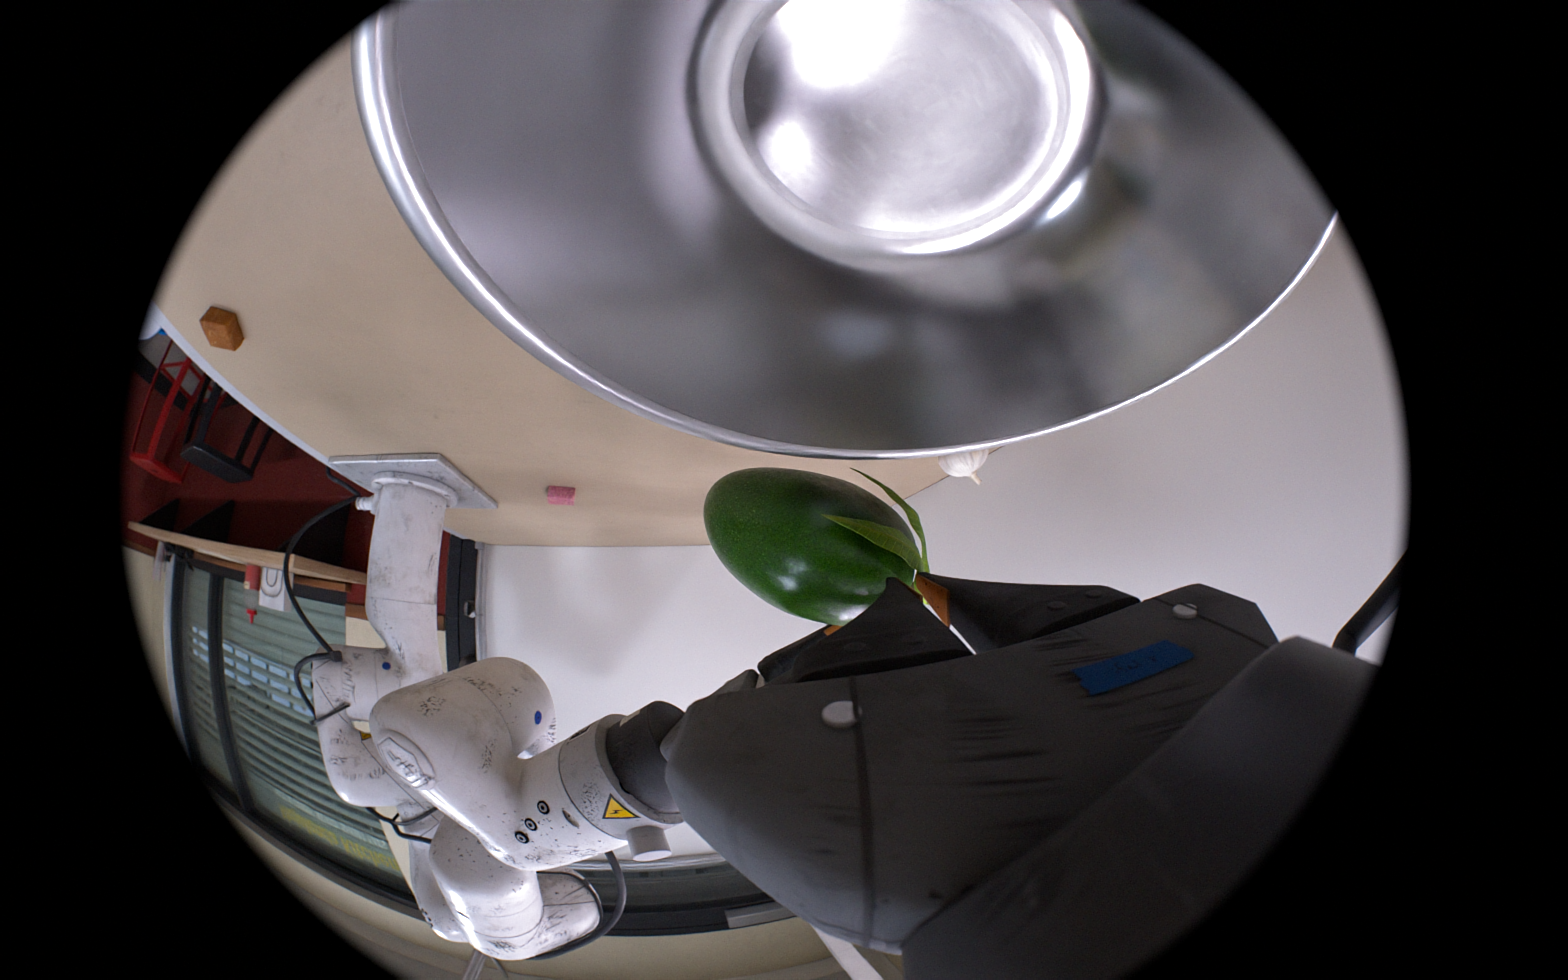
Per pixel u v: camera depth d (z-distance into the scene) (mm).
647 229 94
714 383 127
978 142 85
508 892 89
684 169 92
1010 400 152
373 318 121
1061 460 335
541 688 202
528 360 200
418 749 91
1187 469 191
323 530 546
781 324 147
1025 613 68
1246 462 131
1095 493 293
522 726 161
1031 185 99
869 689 51
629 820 109
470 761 106
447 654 651
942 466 372
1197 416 176
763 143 95
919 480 530
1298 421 76
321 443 209
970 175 102
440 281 122
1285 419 89
